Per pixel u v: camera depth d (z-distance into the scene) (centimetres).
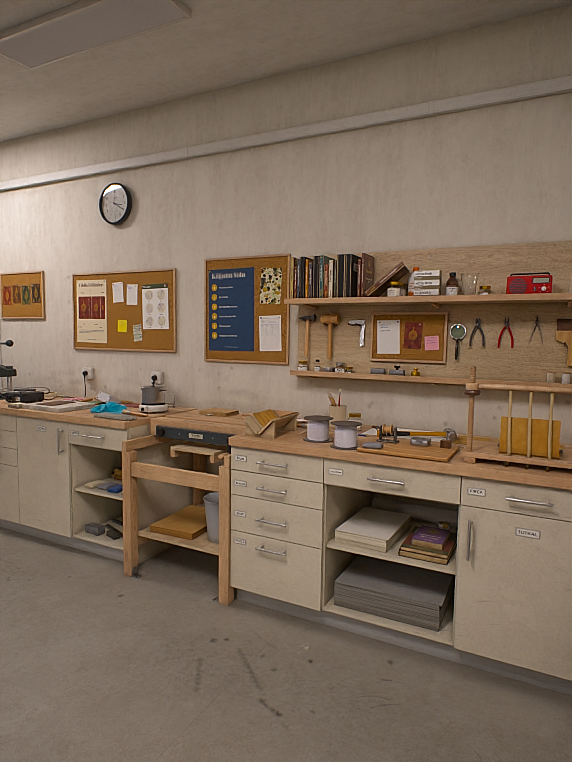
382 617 245.0
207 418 325.3
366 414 311.3
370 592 246.7
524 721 196.1
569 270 255.9
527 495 206.3
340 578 257.2
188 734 187.2
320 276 296.5
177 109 356.9
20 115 386.9
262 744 183.2
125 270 389.4
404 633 240.8
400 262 274.6
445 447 240.0
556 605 204.5
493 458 215.4
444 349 284.3
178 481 286.3
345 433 242.6
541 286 250.7
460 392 285.6
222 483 271.6
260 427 273.5
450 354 284.8
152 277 376.5
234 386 352.8
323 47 289.3
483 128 270.3
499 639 215.3
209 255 354.0
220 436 295.6
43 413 338.3
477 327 274.1
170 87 339.1
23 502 357.7
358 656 234.3
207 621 260.9
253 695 208.0
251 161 333.8
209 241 353.2
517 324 268.4
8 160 439.4
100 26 266.5
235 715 196.9
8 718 193.6
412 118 284.8
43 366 439.0
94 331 407.0
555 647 205.8
